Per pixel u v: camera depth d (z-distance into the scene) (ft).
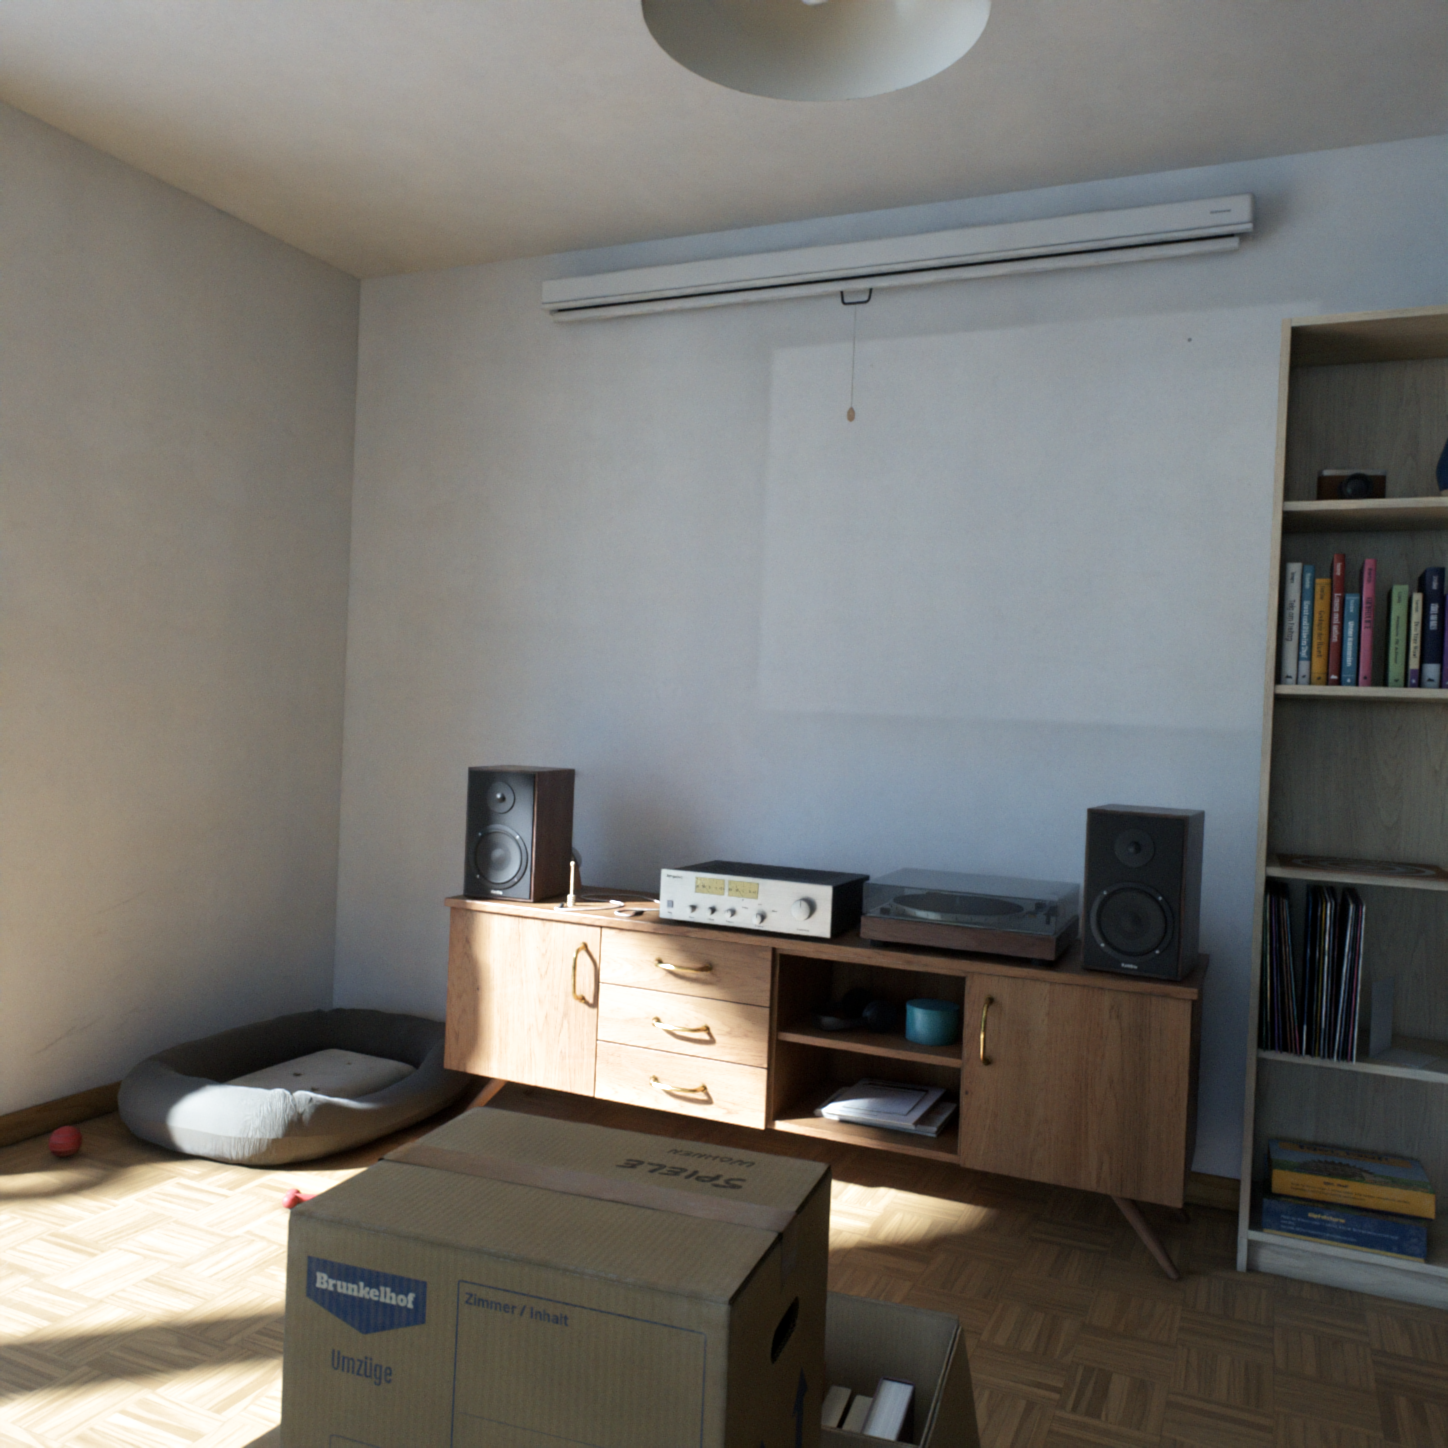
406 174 10.247
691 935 9.370
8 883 9.561
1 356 9.324
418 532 12.534
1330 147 9.105
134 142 9.864
